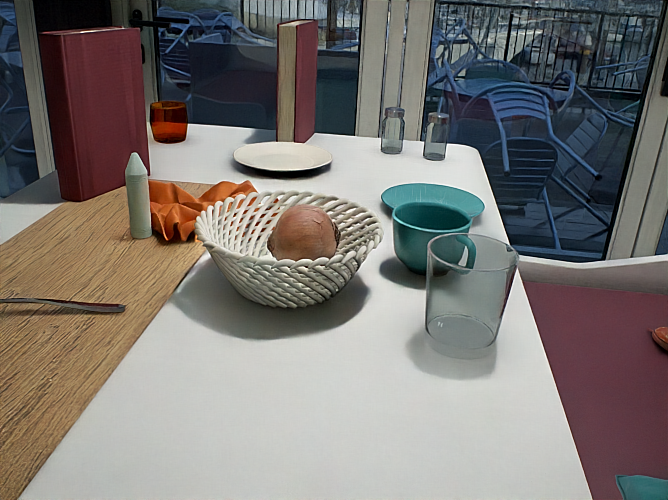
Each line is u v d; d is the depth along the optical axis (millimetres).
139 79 892
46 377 491
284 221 623
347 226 689
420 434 455
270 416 466
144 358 526
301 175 1006
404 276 690
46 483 394
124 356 526
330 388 500
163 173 983
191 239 750
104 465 412
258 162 1040
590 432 879
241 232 689
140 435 440
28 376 491
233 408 472
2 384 480
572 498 404
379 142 1222
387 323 597
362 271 697
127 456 420
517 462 432
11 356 514
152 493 392
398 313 615
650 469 814
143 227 738
